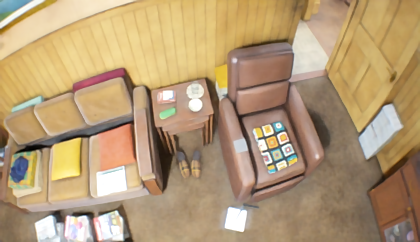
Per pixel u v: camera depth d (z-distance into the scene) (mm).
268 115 2162
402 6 1344
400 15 1413
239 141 1887
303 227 2071
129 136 2051
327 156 2425
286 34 2217
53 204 1941
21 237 1956
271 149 1960
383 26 1699
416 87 1537
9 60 1487
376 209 1949
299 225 2085
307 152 1927
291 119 2176
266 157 1911
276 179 1895
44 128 2027
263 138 1999
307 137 1918
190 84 2266
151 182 1886
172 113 2078
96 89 1909
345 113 2695
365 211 2061
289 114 2191
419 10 1137
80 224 1916
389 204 1724
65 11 1437
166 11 1735
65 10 1430
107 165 1916
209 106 2140
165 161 2469
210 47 2155
